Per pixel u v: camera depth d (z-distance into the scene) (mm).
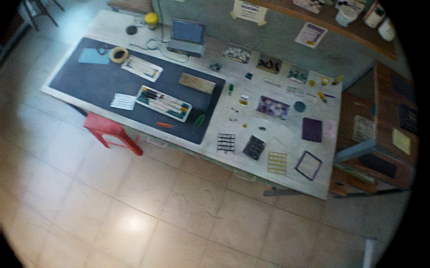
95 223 1427
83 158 1595
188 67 1001
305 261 1341
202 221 1444
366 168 878
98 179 1539
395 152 629
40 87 1830
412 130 637
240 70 996
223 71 994
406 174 863
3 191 1479
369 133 920
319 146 864
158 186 1527
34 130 1675
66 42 2024
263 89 960
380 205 1463
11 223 1391
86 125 1213
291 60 1009
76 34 2062
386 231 1384
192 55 1015
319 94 932
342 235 1396
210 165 1584
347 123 957
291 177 818
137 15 2145
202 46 1002
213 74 987
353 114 975
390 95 710
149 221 1440
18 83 1853
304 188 803
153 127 887
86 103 931
